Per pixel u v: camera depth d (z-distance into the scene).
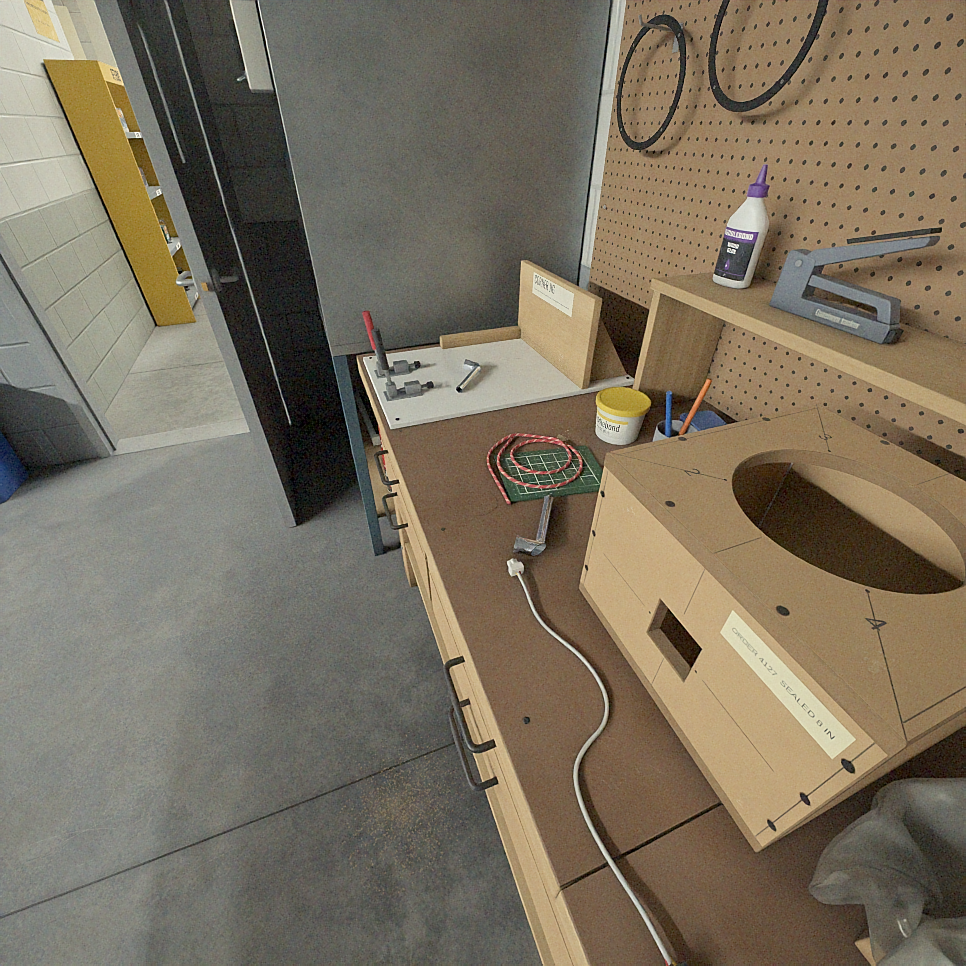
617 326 1.244
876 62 0.594
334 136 0.991
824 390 0.757
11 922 0.943
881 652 0.285
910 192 0.592
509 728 0.457
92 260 2.931
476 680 0.515
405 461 0.822
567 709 0.472
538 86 1.071
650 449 0.466
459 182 1.131
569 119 1.136
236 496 2.067
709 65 0.764
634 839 0.385
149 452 2.344
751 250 0.721
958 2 0.510
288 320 2.258
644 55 0.952
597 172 1.215
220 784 1.157
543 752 0.439
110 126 3.055
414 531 0.945
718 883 0.361
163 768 1.184
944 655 0.283
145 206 3.361
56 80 2.848
